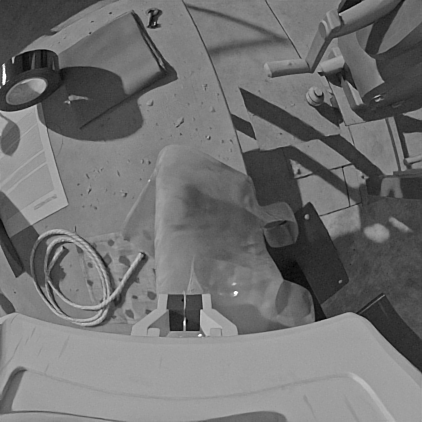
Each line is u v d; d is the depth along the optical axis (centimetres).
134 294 41.5
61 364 8.8
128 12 38.2
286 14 108.4
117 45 39.1
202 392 8.0
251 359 9.5
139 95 39.3
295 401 7.0
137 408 7.2
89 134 41.8
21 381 7.6
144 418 6.8
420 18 20.7
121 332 42.4
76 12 140.3
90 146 41.8
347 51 34.7
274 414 6.6
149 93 38.9
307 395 7.1
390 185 78.2
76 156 42.6
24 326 10.6
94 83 40.4
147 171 39.8
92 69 40.4
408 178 65.7
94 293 43.4
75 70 41.3
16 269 48.3
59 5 143.9
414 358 33.1
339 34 23.3
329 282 114.4
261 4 111.2
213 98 36.8
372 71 30.6
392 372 7.6
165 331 14.6
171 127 38.5
